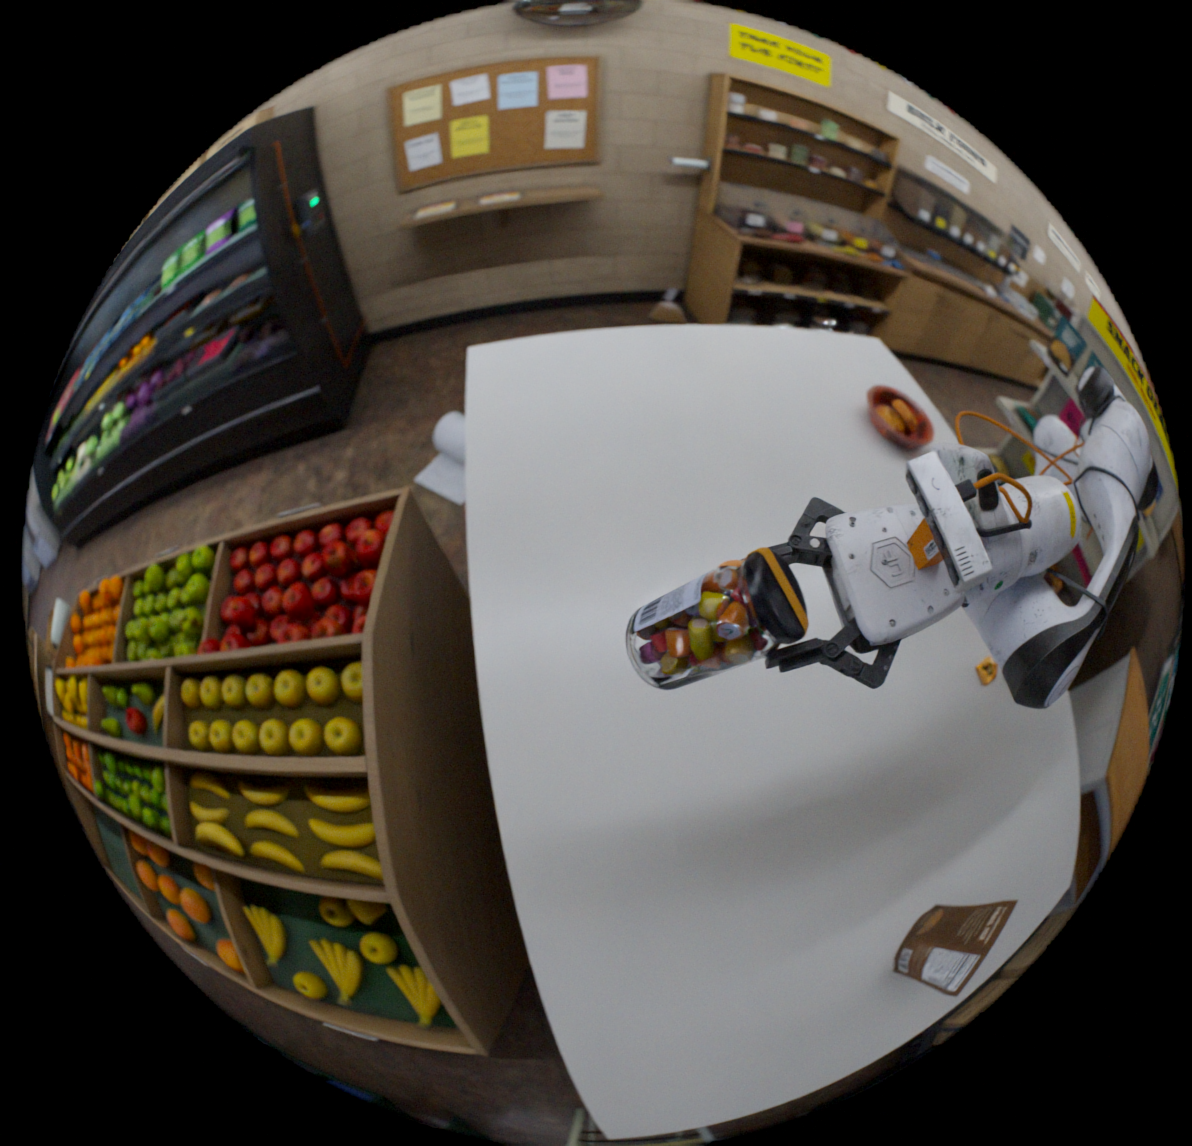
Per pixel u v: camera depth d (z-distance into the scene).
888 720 0.628
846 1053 0.296
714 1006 0.414
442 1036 0.450
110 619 0.801
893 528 0.288
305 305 1.562
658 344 1.053
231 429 1.783
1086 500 0.257
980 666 0.656
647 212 2.128
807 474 0.862
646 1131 0.214
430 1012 0.490
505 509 0.804
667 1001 0.424
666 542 0.778
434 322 2.577
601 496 0.820
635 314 2.680
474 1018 0.466
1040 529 0.236
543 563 0.755
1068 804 0.474
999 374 2.742
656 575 0.748
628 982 0.444
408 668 0.787
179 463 1.804
